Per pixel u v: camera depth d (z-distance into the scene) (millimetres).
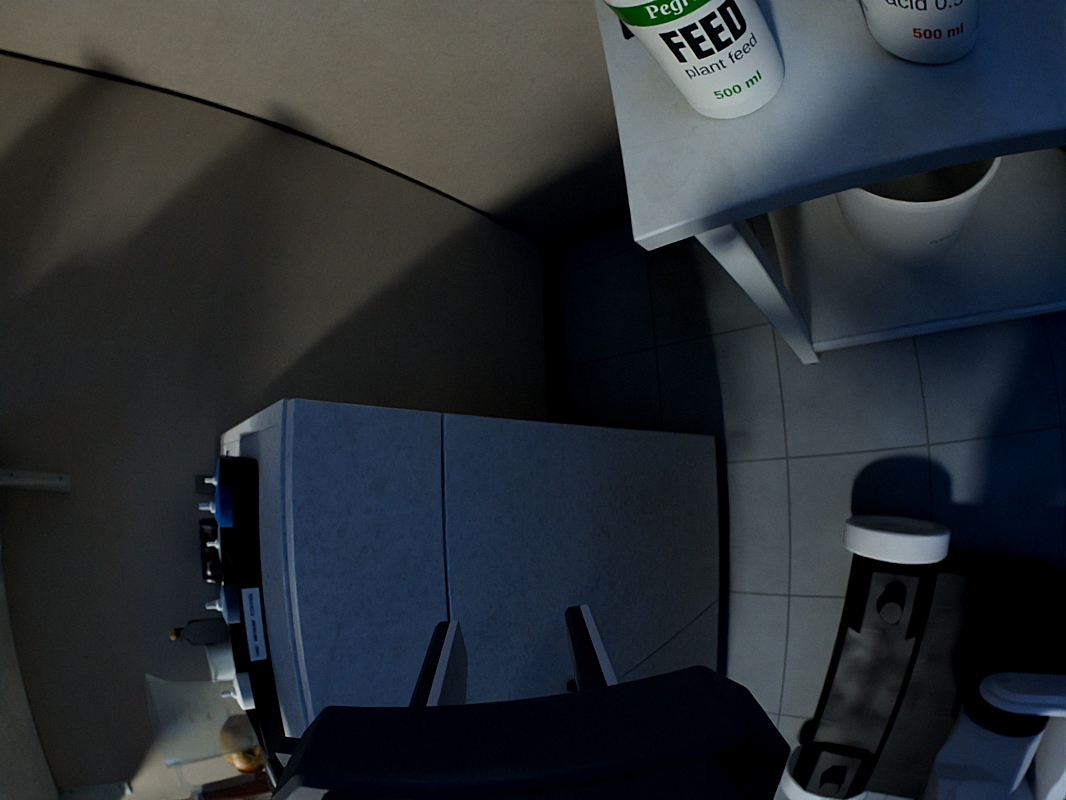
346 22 472
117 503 430
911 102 149
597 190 1009
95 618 361
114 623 383
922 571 480
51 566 324
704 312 970
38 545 314
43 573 311
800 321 561
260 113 620
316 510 262
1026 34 85
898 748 427
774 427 837
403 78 617
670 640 618
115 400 446
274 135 662
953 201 316
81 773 245
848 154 179
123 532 429
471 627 343
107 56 334
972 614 408
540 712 77
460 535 351
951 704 389
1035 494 447
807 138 195
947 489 579
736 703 74
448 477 350
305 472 260
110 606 386
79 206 383
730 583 859
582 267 1239
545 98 698
